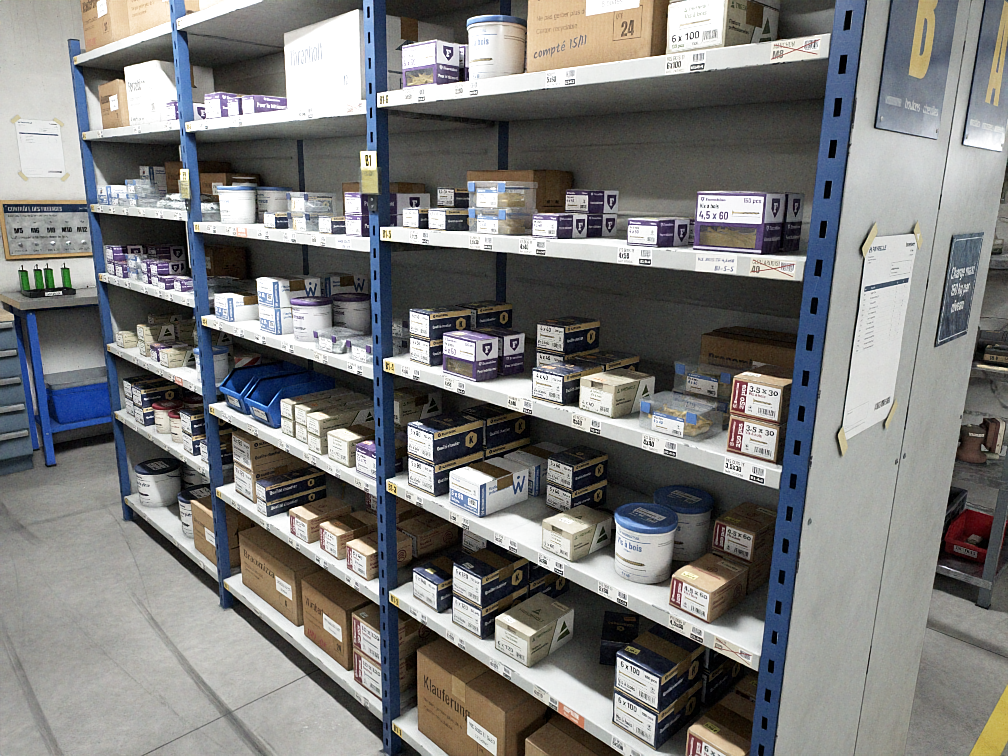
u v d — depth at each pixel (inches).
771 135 54.94
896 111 39.34
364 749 79.40
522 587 68.44
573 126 67.72
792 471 41.16
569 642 65.52
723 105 56.57
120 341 121.43
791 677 44.45
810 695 47.64
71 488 145.95
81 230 165.57
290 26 83.78
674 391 51.05
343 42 67.25
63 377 166.87
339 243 69.69
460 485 63.66
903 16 37.66
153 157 125.60
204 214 93.68
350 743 80.22
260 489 91.87
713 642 46.83
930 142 44.42
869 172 38.63
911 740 82.05
